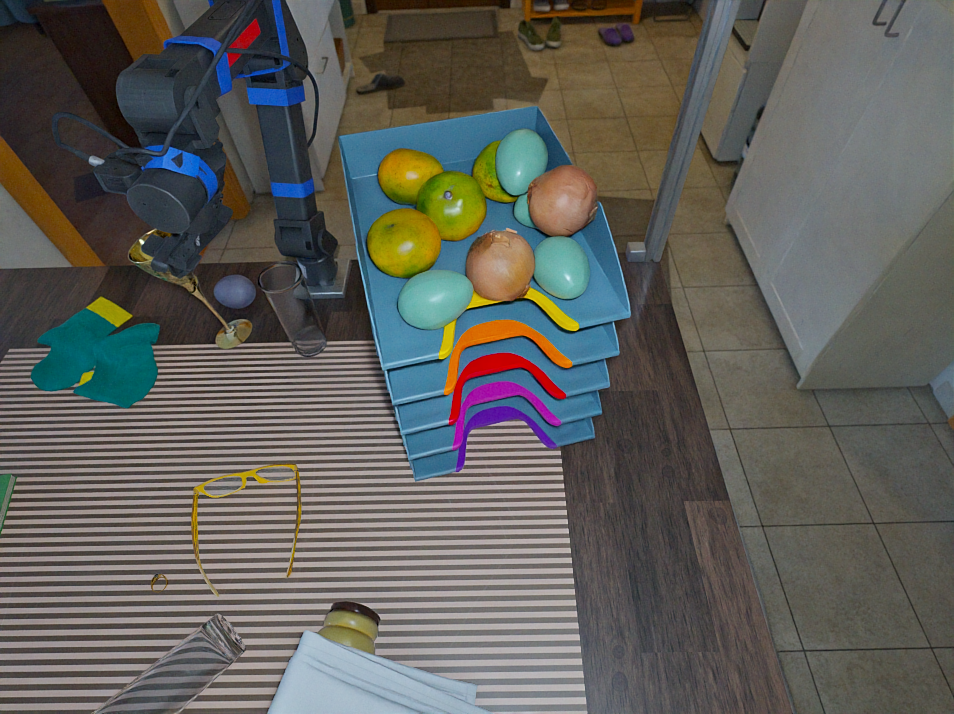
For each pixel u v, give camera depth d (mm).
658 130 2927
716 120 2655
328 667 502
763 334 2056
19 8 3687
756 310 2129
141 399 846
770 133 2000
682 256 2327
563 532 701
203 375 871
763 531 1607
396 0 3924
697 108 773
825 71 1669
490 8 3968
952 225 1320
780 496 1668
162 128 549
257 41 667
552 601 651
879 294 1514
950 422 1798
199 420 820
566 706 586
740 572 667
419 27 3797
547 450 773
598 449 774
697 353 2010
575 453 771
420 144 712
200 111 554
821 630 1442
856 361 1770
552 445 763
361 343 902
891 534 1589
